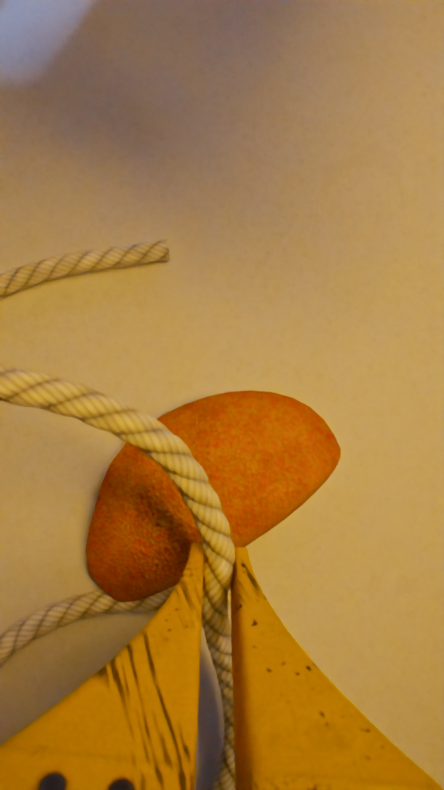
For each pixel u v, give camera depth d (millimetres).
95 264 217
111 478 197
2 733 195
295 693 110
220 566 150
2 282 211
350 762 97
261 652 121
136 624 203
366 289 229
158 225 228
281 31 245
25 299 220
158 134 234
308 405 220
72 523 208
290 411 202
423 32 249
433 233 234
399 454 219
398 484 217
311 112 240
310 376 222
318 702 109
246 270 227
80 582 205
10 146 230
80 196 228
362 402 221
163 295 224
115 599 193
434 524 215
